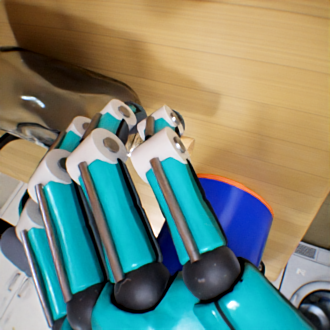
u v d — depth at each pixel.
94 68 0.145
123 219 0.061
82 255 0.066
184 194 0.057
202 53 0.111
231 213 0.166
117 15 0.113
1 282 2.250
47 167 0.073
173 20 0.105
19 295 2.169
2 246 0.089
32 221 0.079
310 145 0.126
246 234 0.165
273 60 0.101
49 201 0.072
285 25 0.089
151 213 0.292
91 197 0.063
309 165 0.137
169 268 0.156
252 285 0.050
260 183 0.166
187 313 0.052
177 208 0.055
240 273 0.053
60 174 0.074
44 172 0.074
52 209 0.071
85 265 0.064
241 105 0.124
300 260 2.052
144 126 0.074
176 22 0.105
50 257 0.077
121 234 0.059
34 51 0.154
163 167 0.060
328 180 0.140
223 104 0.128
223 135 0.145
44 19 0.131
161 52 0.119
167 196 0.056
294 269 2.028
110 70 0.141
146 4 0.104
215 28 0.101
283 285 1.988
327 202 1.628
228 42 0.103
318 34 0.087
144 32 0.115
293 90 0.107
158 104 0.147
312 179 0.144
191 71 0.121
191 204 0.057
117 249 0.059
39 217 0.081
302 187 0.153
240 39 0.100
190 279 0.052
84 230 0.069
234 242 0.160
